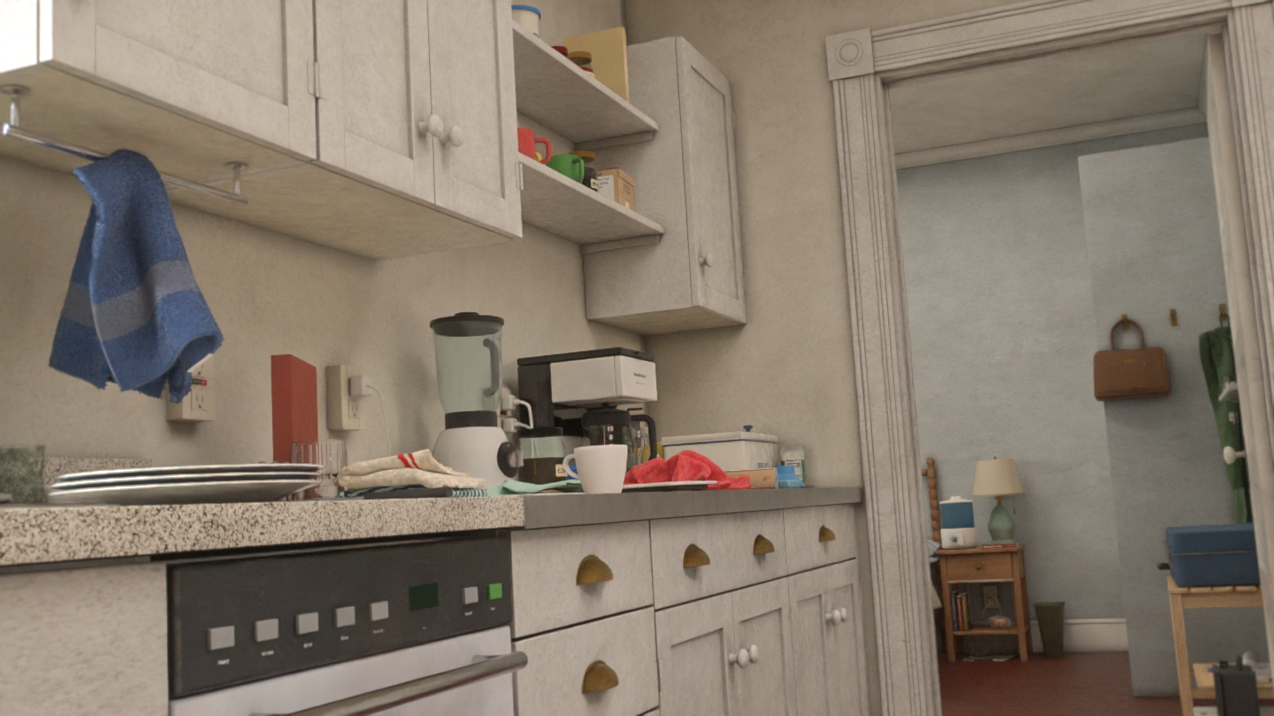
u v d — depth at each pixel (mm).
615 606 1886
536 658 1636
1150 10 3280
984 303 7034
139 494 1169
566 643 1721
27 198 1689
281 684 1165
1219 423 5091
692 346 3690
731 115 3688
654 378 2927
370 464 1719
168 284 1497
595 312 3353
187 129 1593
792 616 2752
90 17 1397
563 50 2968
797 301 3583
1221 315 5169
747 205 3665
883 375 3457
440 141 2090
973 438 6990
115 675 982
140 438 1836
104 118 1533
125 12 1458
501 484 2219
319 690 1216
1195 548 4428
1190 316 5244
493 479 2396
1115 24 3308
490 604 1532
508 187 2304
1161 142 6762
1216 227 5238
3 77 1380
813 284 3570
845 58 3564
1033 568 6810
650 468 2509
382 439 2415
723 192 3570
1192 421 5205
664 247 3296
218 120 1579
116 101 1476
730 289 3540
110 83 1423
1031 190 6994
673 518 2149
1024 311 6949
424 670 1390
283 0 1736
